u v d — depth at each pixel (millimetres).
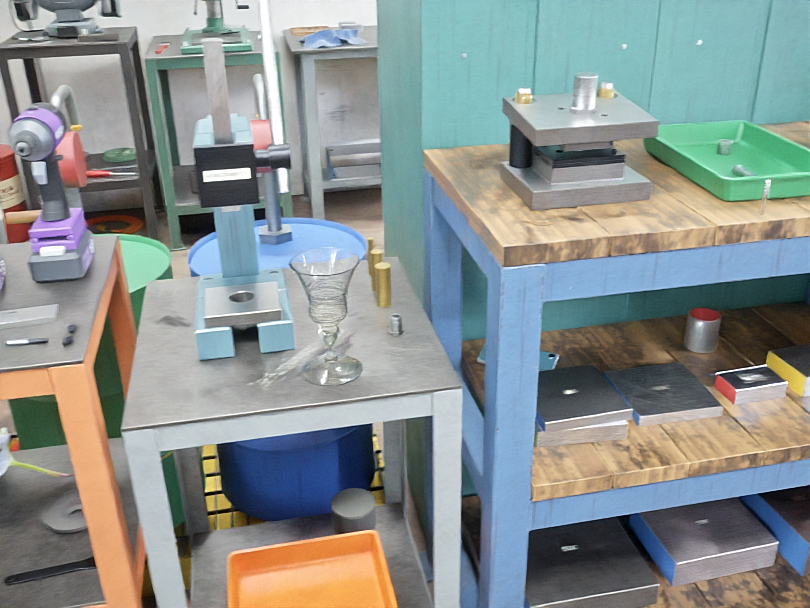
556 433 1321
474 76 1450
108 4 3391
